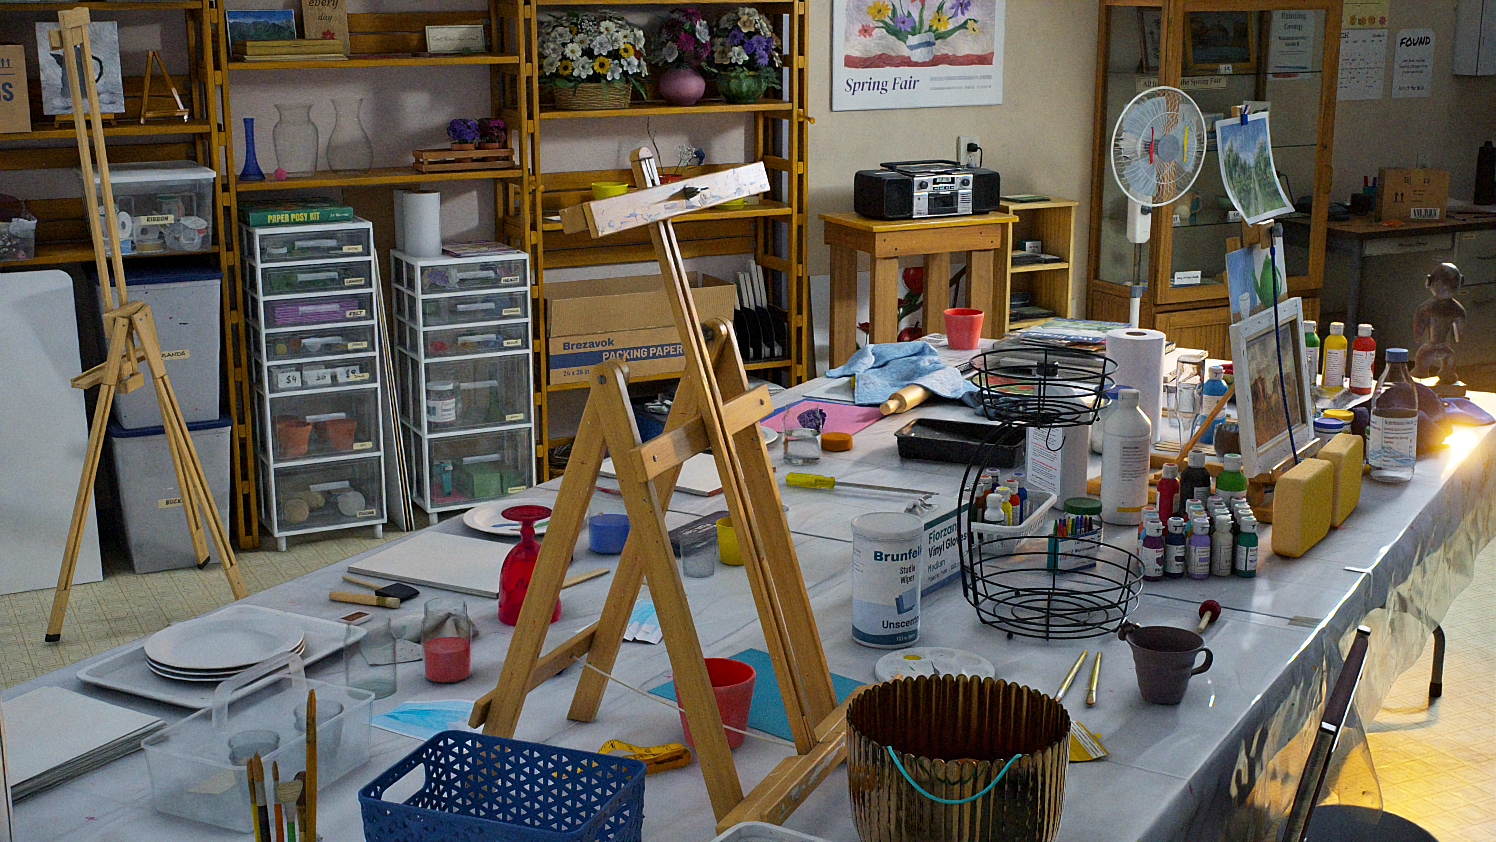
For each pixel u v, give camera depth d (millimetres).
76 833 2190
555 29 5773
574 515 2128
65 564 4812
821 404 4317
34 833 2190
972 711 2187
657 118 6254
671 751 2359
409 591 3006
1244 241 3441
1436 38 7646
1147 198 6381
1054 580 3014
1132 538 3314
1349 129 7539
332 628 2822
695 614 2929
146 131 5241
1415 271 7406
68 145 5436
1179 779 2333
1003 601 2787
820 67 6399
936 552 3022
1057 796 2014
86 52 4634
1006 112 6780
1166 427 4110
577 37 5789
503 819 2184
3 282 5143
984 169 6290
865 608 2772
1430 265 7333
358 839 2175
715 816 2118
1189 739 2452
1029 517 3231
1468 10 7609
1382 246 7044
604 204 1959
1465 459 3850
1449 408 4196
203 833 2190
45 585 5271
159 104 5501
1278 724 2679
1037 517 3252
